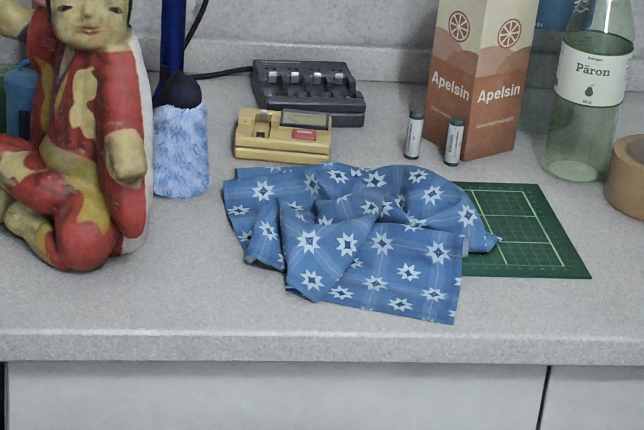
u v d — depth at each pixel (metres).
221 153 1.293
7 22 1.083
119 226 1.041
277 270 1.102
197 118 1.178
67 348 0.999
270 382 1.058
